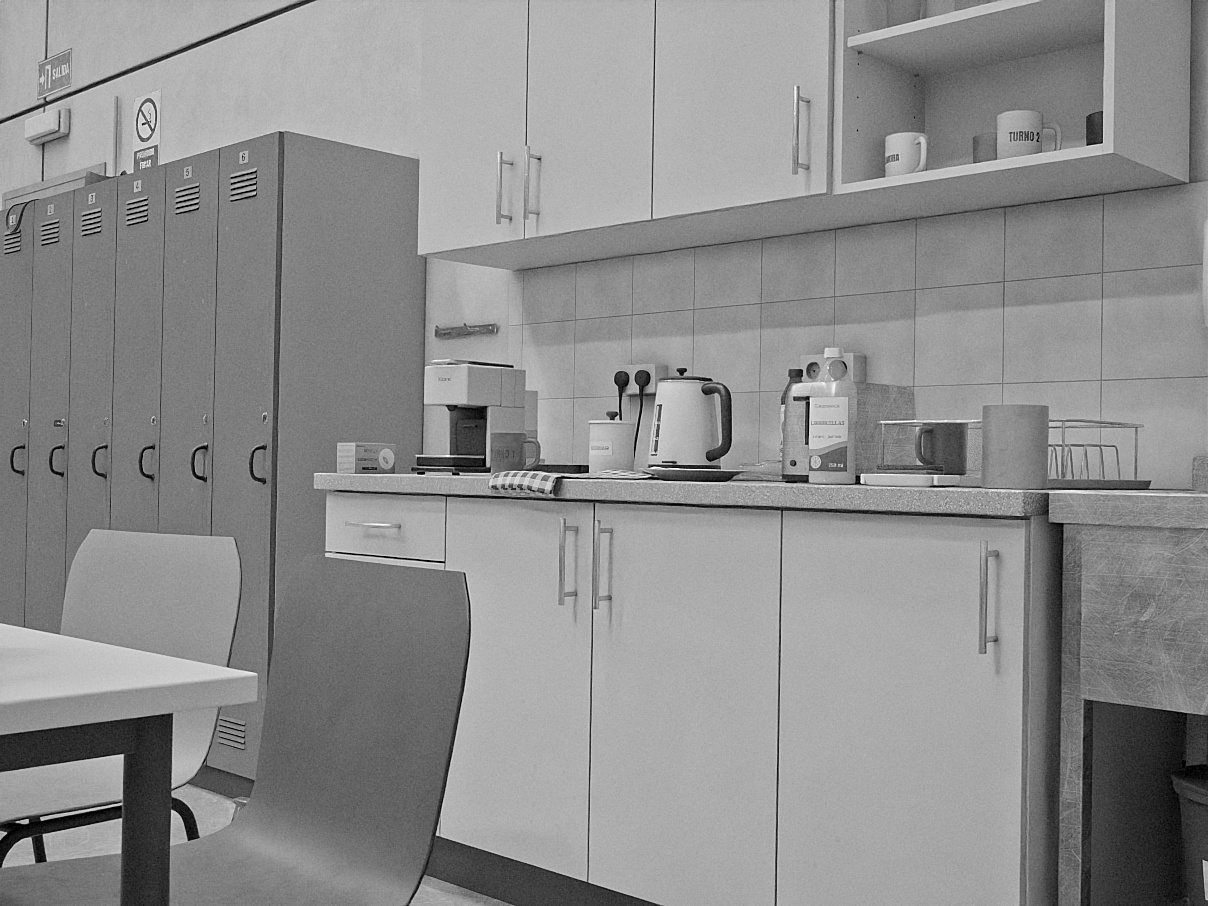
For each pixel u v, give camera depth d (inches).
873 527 88.50
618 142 119.19
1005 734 81.82
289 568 145.33
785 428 103.61
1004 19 97.49
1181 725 97.44
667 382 116.48
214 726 83.50
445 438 155.16
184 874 63.88
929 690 85.42
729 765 96.24
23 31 236.41
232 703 46.00
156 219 162.04
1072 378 103.48
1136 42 91.80
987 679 82.71
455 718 58.78
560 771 107.90
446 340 155.42
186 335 156.60
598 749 105.09
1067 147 103.74
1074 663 81.05
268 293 144.95
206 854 66.52
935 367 111.59
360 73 167.98
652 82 116.58
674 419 115.60
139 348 164.22
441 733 59.32
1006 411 84.22
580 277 140.17
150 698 43.80
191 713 84.88
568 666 107.54
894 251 114.50
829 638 90.66
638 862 101.98
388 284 154.32
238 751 147.06
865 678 88.67
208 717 83.91
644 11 117.40
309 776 66.68
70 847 130.28
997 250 107.99
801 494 91.03
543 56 126.04
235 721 147.44
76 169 221.10
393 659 63.35
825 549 91.04
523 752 110.90
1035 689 82.10
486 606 114.41
